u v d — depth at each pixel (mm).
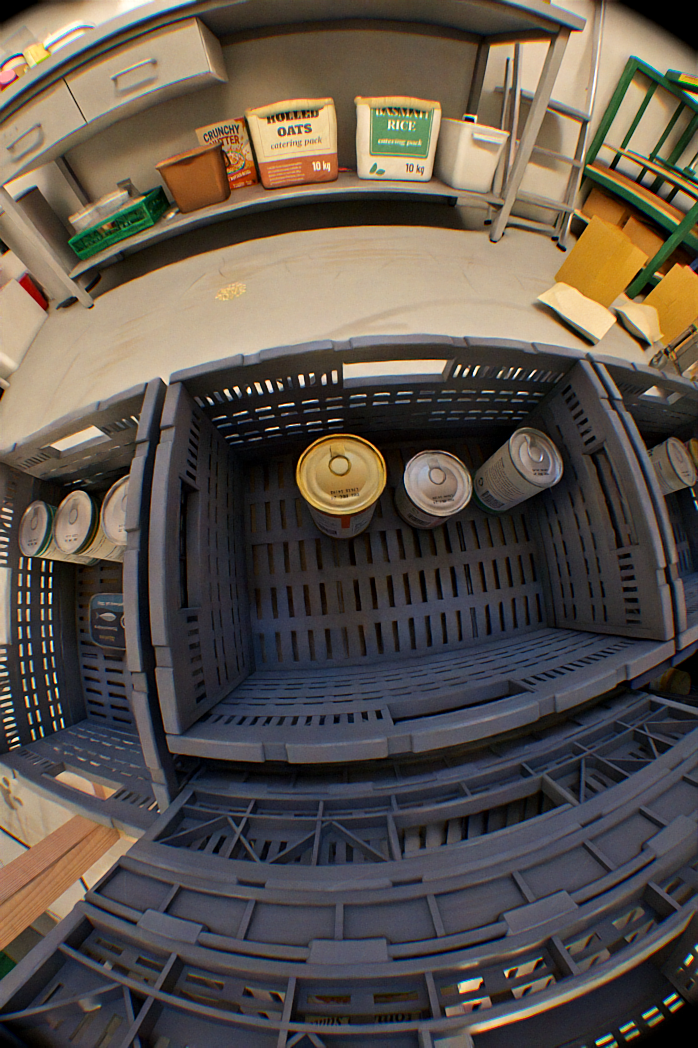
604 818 57
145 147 424
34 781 127
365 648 305
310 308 641
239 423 271
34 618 252
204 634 199
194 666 175
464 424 306
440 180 578
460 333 589
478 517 315
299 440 321
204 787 143
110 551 276
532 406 262
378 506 339
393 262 685
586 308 501
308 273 690
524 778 112
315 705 191
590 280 498
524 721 123
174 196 530
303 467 229
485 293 630
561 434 230
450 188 554
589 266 476
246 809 133
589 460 204
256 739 140
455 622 291
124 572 161
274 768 173
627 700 139
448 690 181
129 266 887
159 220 638
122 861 65
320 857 92
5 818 351
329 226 786
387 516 324
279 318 639
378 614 301
